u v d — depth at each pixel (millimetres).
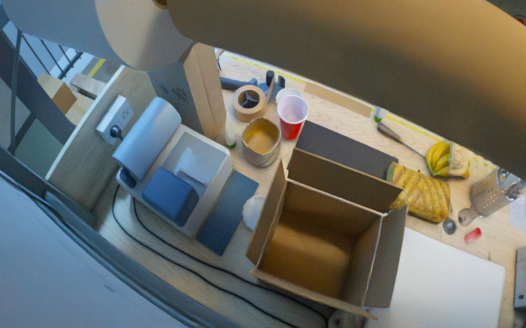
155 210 694
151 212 802
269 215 545
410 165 846
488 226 730
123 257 492
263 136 887
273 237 755
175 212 605
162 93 776
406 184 743
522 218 725
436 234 737
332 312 664
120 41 271
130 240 763
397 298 654
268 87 996
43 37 330
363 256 603
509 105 162
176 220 606
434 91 191
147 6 289
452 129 211
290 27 216
